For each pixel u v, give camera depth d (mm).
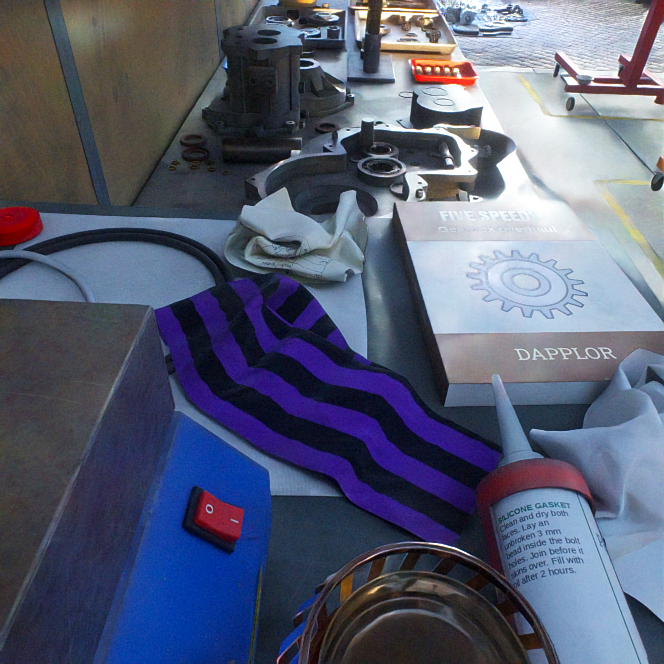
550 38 5217
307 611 264
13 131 612
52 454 149
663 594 273
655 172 2847
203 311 405
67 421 158
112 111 871
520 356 372
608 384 359
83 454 150
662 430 287
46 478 144
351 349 393
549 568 233
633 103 3896
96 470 158
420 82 1507
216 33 1548
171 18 1146
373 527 298
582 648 209
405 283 468
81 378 171
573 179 2944
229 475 241
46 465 147
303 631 146
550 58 4700
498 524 262
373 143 910
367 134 892
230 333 367
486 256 463
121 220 528
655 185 2838
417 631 169
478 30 5170
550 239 487
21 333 185
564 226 506
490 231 494
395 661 163
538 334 390
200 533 211
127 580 183
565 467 268
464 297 419
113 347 181
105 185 852
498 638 163
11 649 119
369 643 166
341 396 343
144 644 177
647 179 2973
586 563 233
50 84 685
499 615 158
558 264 458
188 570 202
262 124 1200
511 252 469
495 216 515
